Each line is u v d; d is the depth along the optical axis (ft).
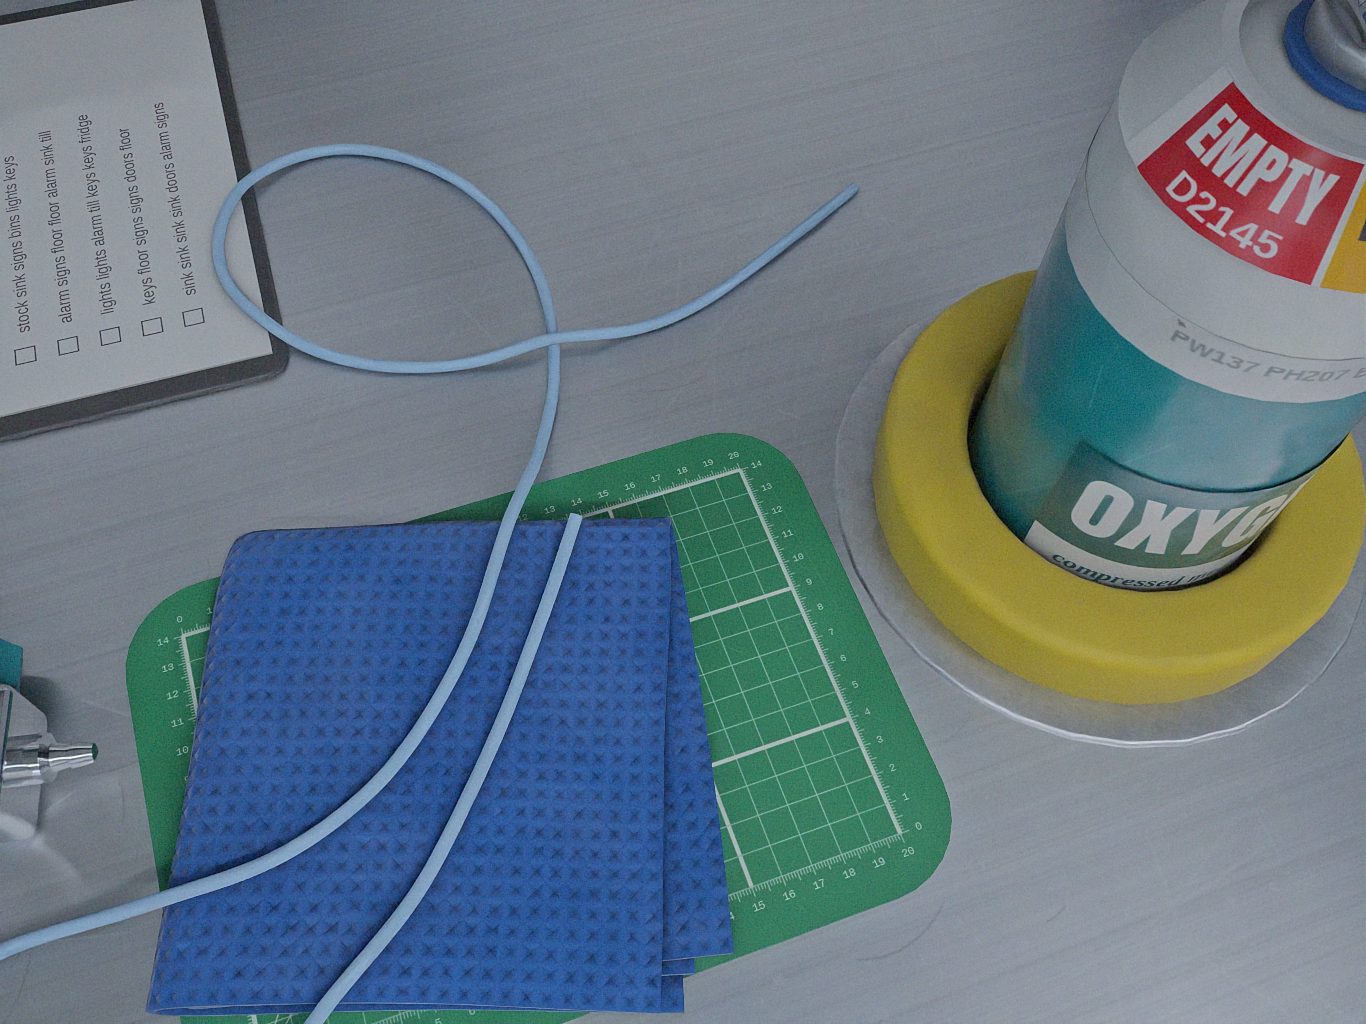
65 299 1.613
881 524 1.482
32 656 1.396
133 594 1.435
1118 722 1.374
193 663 1.386
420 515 1.490
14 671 1.326
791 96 1.831
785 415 1.568
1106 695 1.371
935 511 1.383
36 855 1.293
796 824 1.314
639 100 1.821
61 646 1.403
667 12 1.910
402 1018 1.217
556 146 1.775
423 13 1.898
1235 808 1.341
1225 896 1.297
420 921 1.221
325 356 1.580
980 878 1.301
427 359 1.597
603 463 1.529
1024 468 1.320
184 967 1.191
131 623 1.418
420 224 1.702
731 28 1.896
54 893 1.276
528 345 1.579
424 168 1.739
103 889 1.278
